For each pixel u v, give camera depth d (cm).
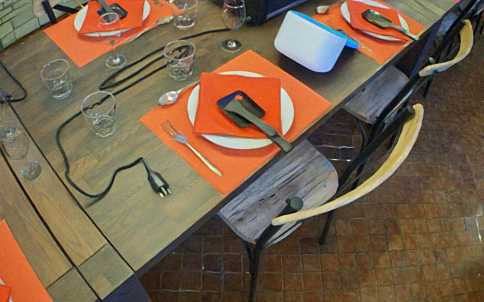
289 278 151.8
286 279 151.5
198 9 119.4
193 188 82.2
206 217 80.8
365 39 117.9
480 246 164.9
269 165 89.6
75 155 84.3
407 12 133.3
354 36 118.1
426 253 161.5
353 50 113.6
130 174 82.8
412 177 184.3
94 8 114.9
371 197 175.8
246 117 90.3
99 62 102.2
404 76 156.9
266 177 122.0
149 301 88.9
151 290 144.4
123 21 111.9
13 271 67.5
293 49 97.1
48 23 235.6
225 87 97.0
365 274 154.6
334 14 124.6
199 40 109.8
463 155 196.3
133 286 74.9
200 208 79.7
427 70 101.1
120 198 79.4
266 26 116.3
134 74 99.4
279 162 125.6
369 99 145.9
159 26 112.9
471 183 185.8
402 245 163.1
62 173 81.4
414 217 171.5
